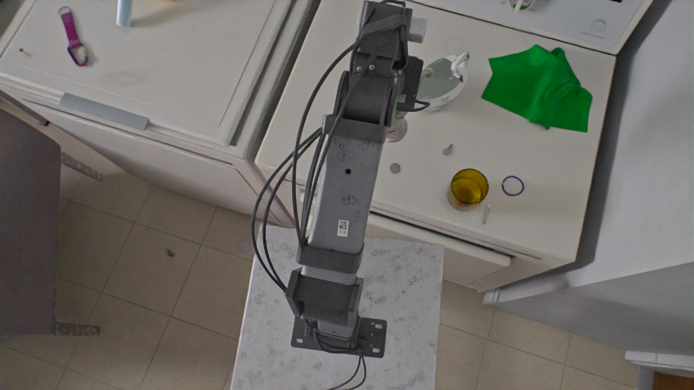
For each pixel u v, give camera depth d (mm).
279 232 1002
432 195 1021
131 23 1134
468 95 1088
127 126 1120
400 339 940
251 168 1135
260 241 997
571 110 1073
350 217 506
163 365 1793
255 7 1144
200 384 1773
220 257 1907
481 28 1138
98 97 1081
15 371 1791
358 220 506
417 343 937
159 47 1115
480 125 1067
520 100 1077
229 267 1895
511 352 1796
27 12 1161
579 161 1041
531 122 1067
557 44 1124
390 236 1200
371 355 922
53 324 1565
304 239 502
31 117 2002
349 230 507
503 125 1066
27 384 1777
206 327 1831
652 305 989
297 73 1108
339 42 1130
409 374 921
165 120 1063
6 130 1445
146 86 1086
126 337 1822
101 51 1113
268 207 530
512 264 1188
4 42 1137
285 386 917
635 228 863
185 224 1946
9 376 1786
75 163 1822
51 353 1808
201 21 1134
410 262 982
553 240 992
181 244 1923
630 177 947
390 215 1112
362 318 942
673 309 965
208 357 1800
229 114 1066
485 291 1857
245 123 1089
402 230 1124
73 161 1811
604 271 933
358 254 505
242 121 1090
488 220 1005
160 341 1817
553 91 1045
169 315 1844
